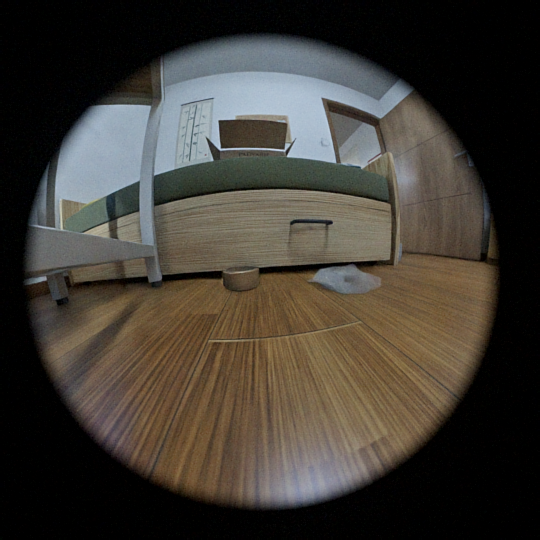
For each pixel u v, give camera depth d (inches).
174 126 32.79
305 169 13.31
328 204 14.59
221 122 12.69
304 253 15.81
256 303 8.54
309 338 4.76
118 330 4.76
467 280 5.92
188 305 8.47
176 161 37.00
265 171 13.22
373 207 14.81
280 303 8.30
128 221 13.33
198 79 26.05
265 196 14.10
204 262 15.37
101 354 2.96
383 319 4.90
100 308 6.95
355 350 3.64
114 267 14.53
